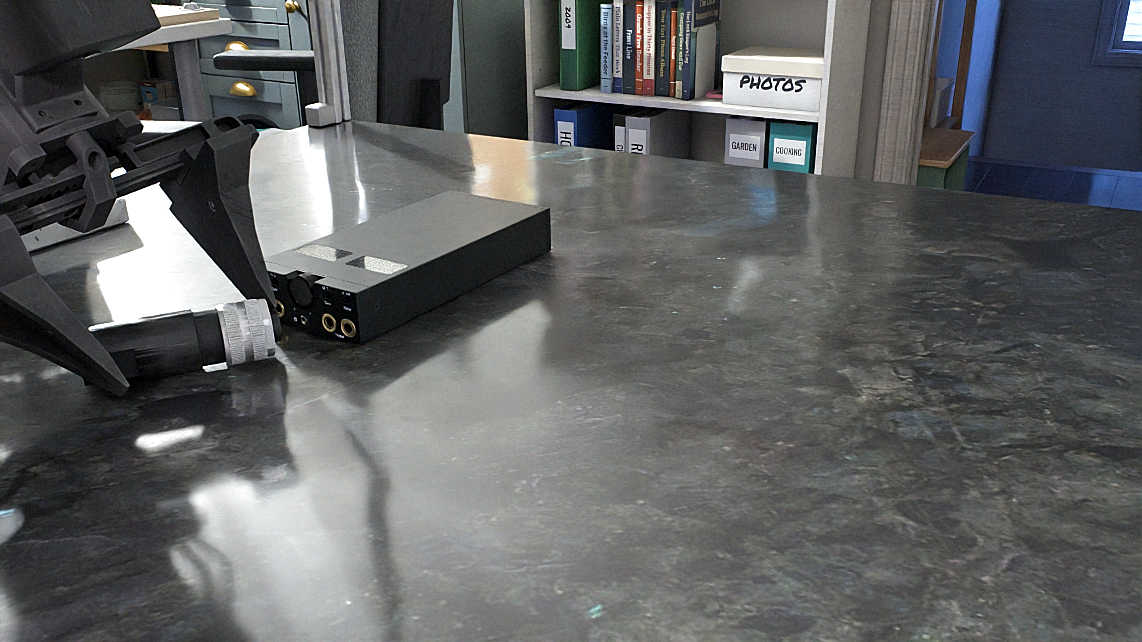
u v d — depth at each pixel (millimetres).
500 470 384
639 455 393
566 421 418
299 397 441
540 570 328
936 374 454
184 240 639
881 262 588
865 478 376
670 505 361
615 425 415
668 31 2558
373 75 1212
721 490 369
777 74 2438
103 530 352
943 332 496
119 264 599
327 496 369
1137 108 5618
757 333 498
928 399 433
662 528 348
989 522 350
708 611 308
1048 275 566
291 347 489
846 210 682
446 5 1470
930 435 405
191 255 613
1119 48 5604
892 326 504
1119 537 342
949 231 638
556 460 390
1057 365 462
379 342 493
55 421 424
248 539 345
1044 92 5808
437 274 527
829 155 2458
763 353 476
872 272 573
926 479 375
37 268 594
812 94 2417
